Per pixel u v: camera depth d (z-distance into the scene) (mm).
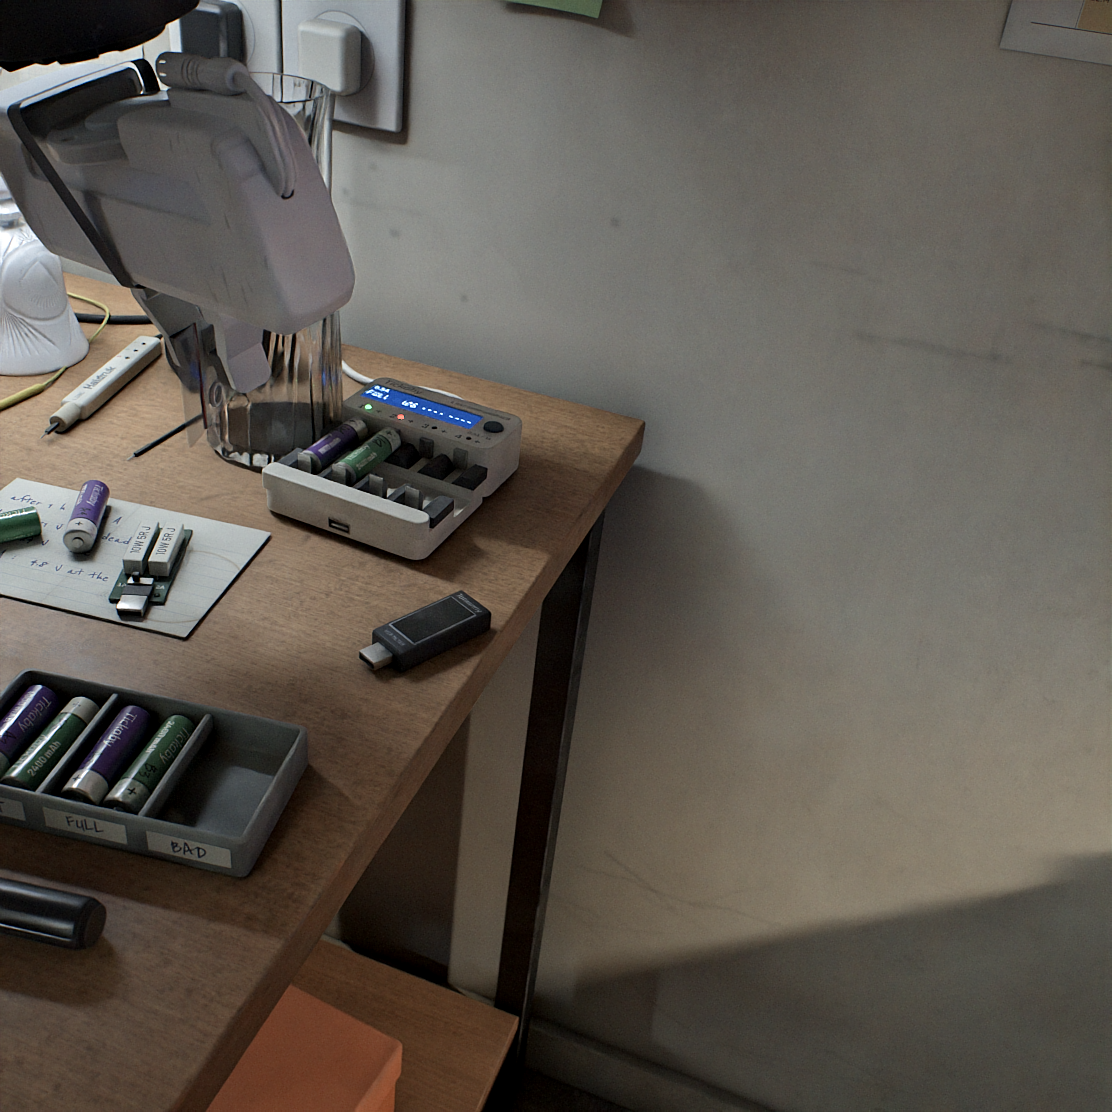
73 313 772
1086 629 768
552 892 1082
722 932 1030
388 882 1160
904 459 753
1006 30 614
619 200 734
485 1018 1075
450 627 554
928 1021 997
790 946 1009
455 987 1203
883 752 874
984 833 879
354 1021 925
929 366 718
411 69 738
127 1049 375
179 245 435
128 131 415
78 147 425
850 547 798
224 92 383
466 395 785
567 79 707
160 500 642
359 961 1112
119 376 736
